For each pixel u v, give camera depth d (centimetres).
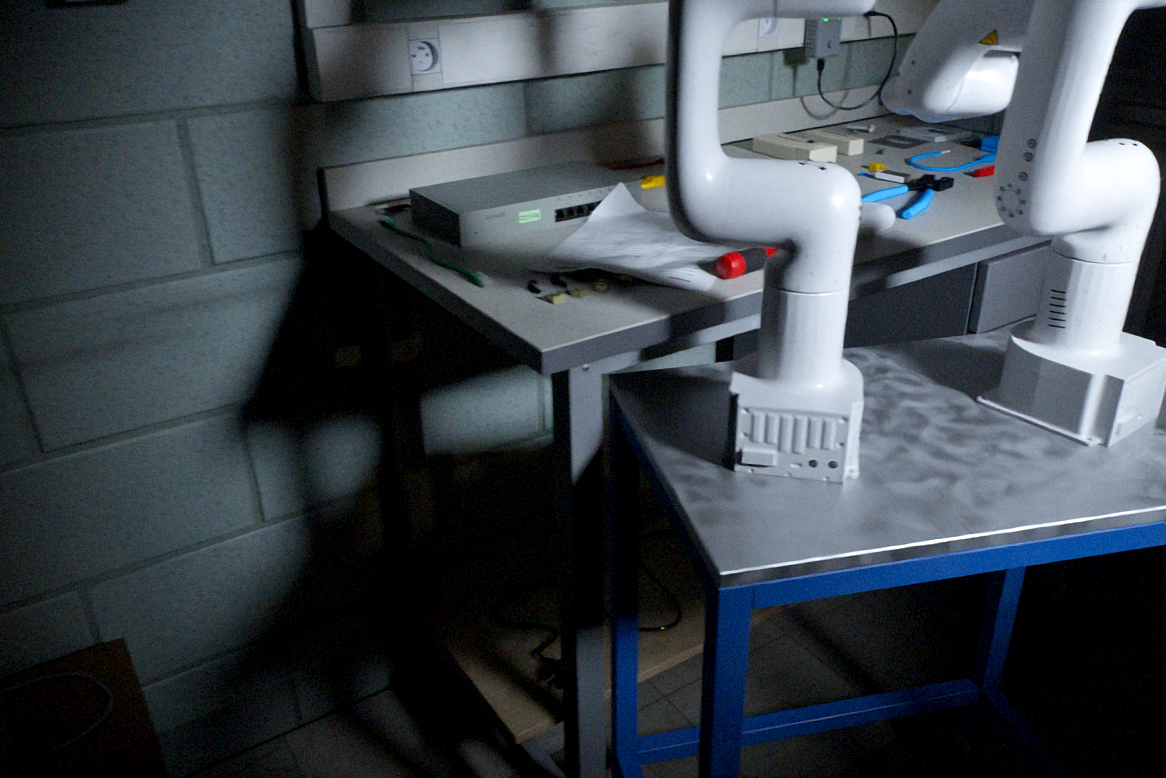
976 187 143.0
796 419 89.4
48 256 121.1
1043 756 135.8
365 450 156.5
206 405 139.2
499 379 166.2
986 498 88.7
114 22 116.0
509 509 178.2
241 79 126.0
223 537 148.7
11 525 130.4
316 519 156.3
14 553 132.0
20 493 129.6
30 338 123.4
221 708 159.3
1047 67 82.2
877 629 190.1
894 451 96.5
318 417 149.7
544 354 93.0
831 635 188.7
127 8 116.2
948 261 130.0
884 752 162.8
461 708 173.0
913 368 113.6
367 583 166.5
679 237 123.7
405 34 130.0
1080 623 191.0
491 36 136.9
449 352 159.1
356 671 172.0
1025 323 106.0
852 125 177.7
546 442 177.3
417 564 162.9
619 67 150.6
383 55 129.4
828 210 84.7
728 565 80.3
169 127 123.4
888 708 144.7
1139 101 178.9
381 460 158.9
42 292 122.2
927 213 131.6
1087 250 94.0
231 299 135.7
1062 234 96.5
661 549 183.1
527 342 95.0
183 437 139.0
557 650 158.7
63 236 121.2
